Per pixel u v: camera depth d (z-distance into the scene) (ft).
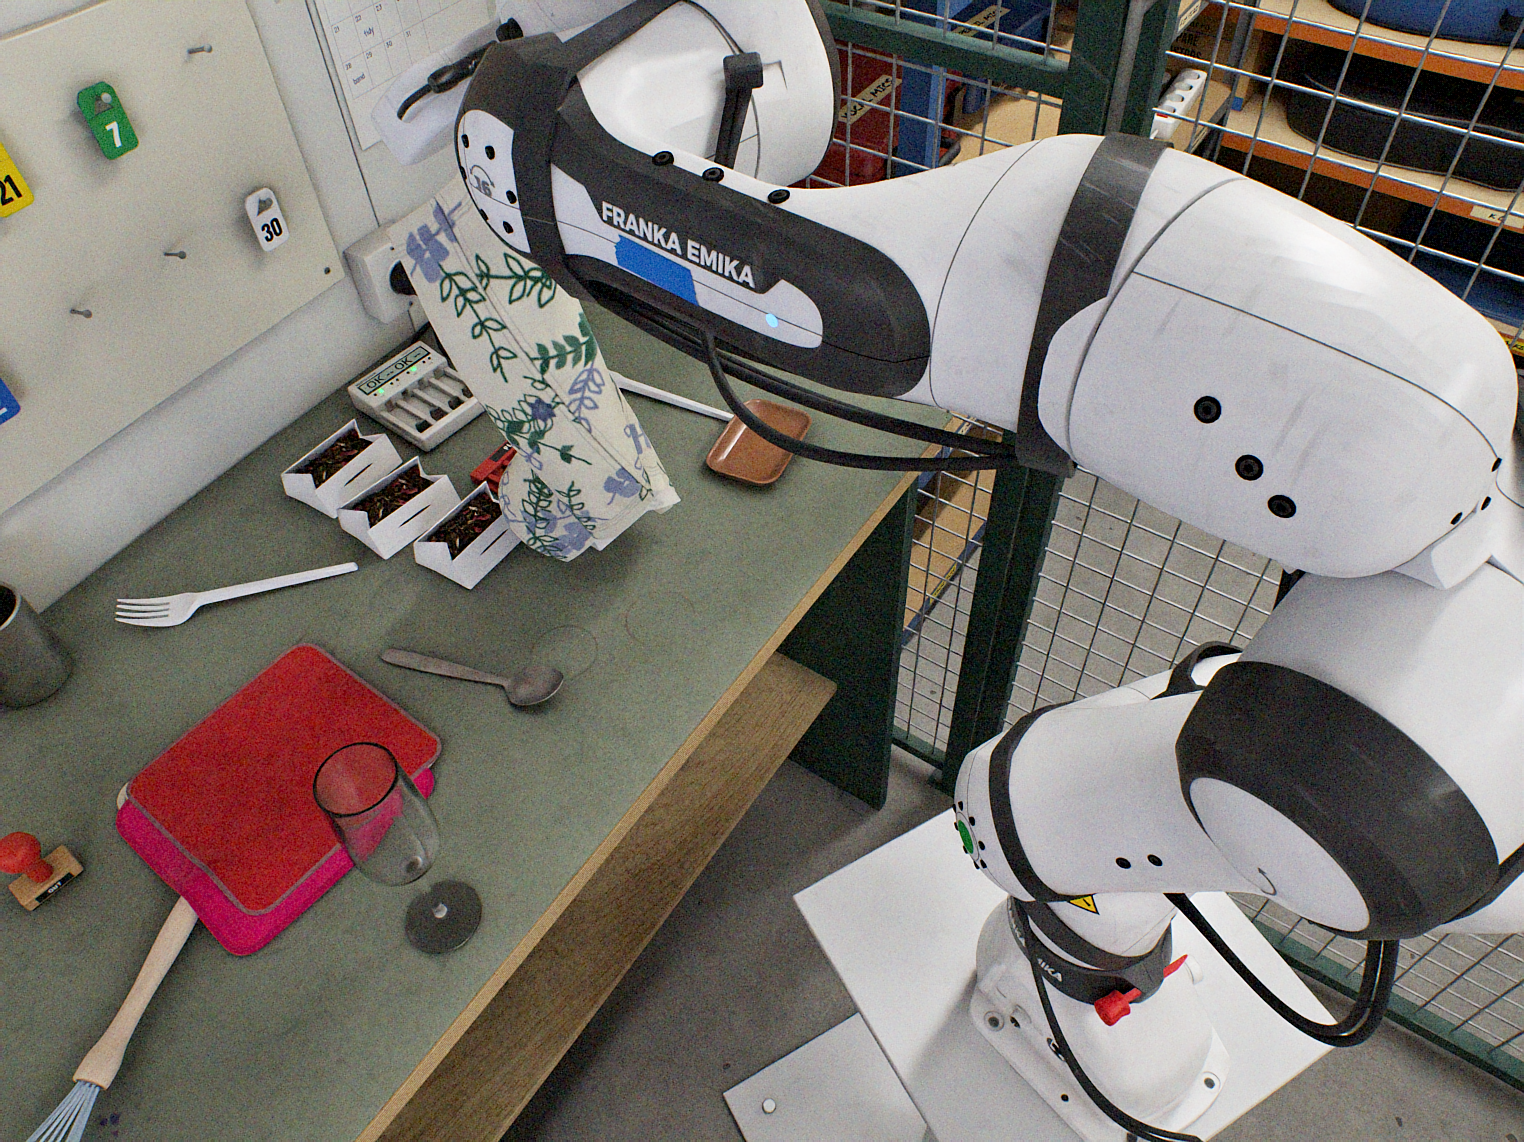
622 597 3.450
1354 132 7.920
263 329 3.728
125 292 3.258
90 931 2.787
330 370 4.098
